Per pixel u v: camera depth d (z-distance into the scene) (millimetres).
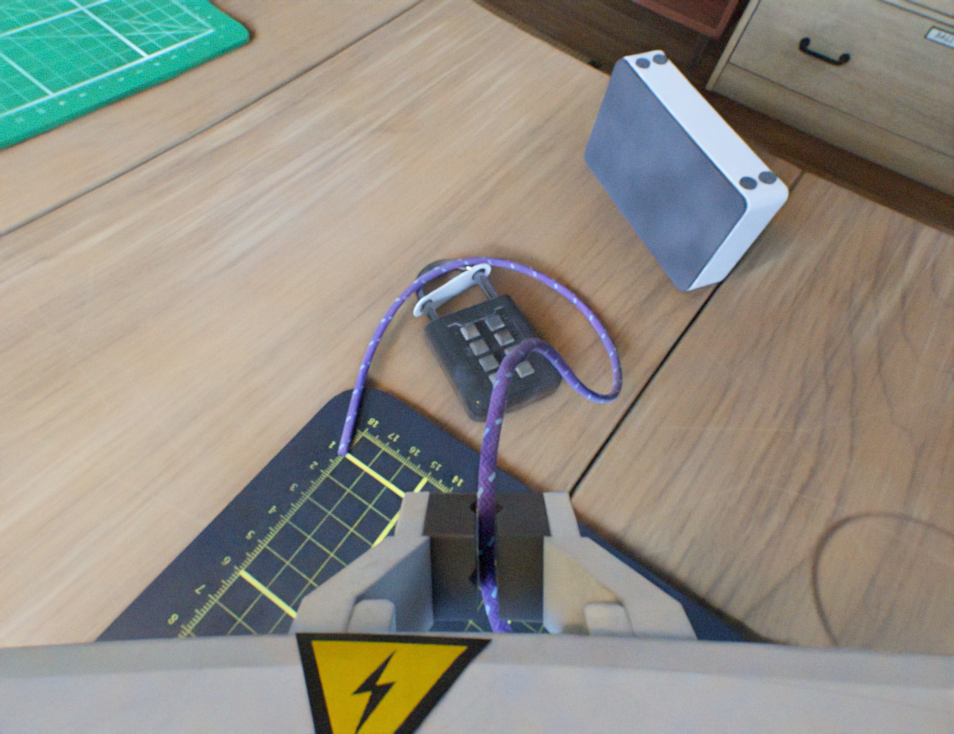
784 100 1533
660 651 70
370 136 320
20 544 200
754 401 256
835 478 241
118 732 62
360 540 206
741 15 1591
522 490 221
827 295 292
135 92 314
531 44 378
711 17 1564
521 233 295
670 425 246
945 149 1412
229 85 328
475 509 116
